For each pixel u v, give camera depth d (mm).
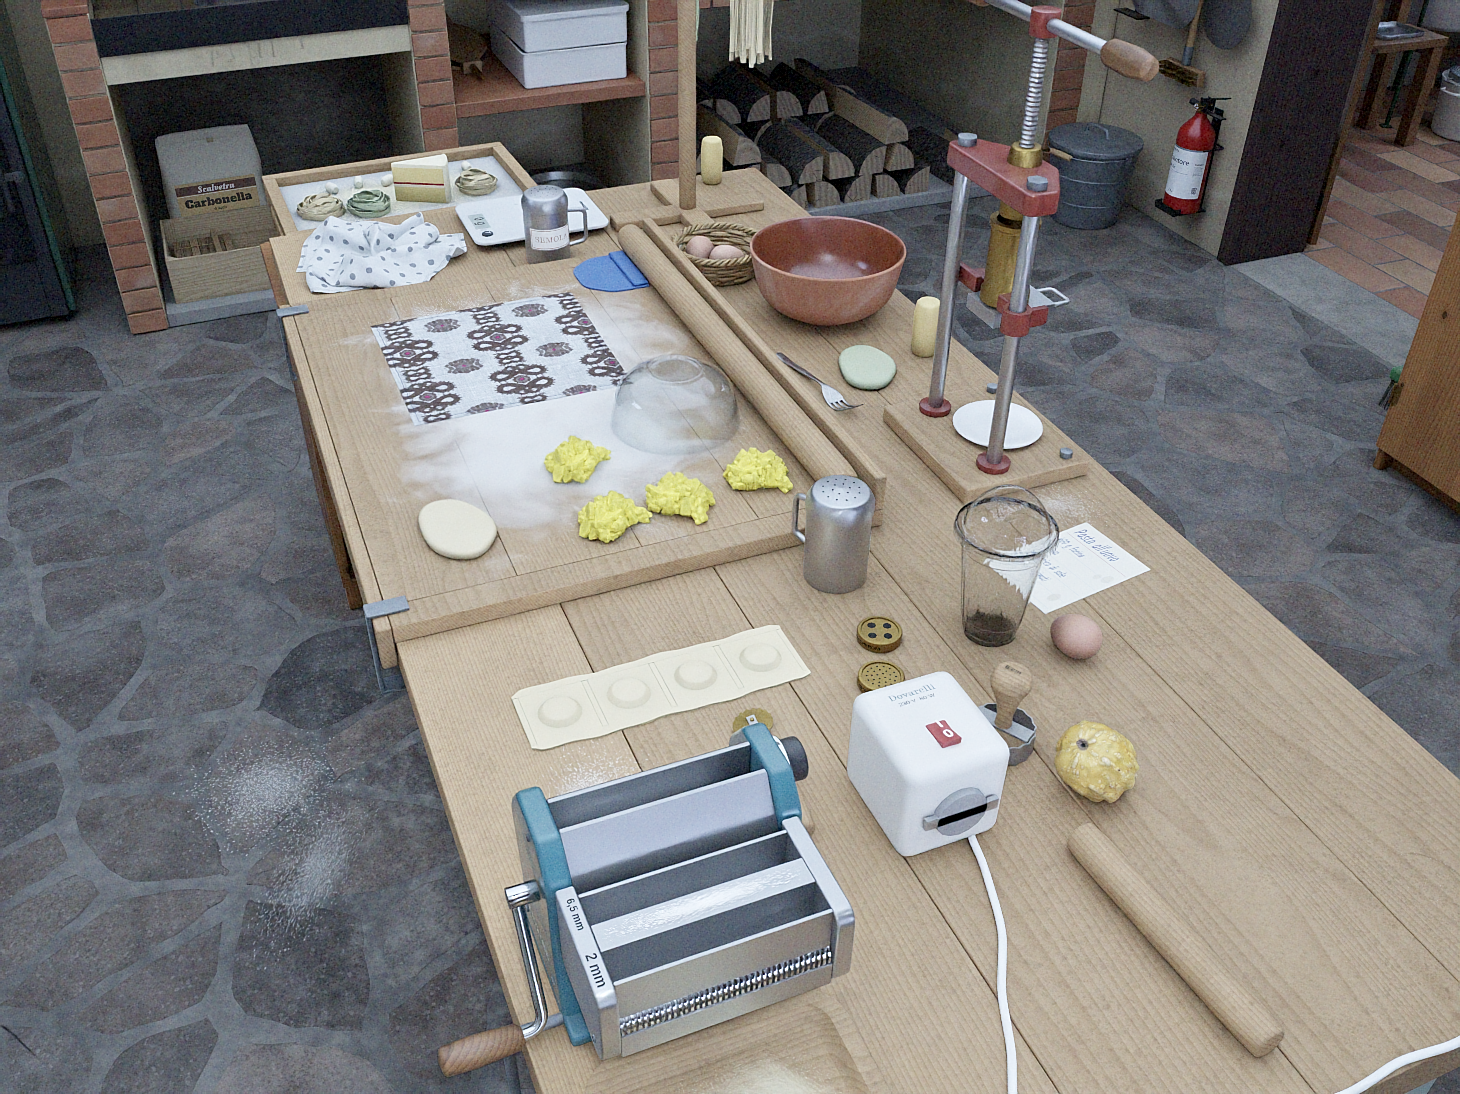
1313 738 1198
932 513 1480
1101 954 1007
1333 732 1204
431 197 2290
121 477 2946
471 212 2113
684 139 2059
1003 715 1161
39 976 1894
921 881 1064
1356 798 1139
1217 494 2937
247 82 3783
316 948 1944
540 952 988
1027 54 4261
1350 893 1055
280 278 1985
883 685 1236
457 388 1648
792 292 1766
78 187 3857
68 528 2787
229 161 3730
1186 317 3641
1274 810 1127
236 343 3462
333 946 1947
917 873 1070
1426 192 4439
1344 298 3755
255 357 3403
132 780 2208
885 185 4181
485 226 2068
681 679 1245
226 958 1928
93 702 2359
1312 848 1093
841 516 1301
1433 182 4520
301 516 2831
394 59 3654
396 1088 1766
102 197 3274
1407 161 4678
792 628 1317
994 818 1093
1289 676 1266
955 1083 919
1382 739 1197
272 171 3955
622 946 835
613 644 1294
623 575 1355
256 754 2261
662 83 3669
